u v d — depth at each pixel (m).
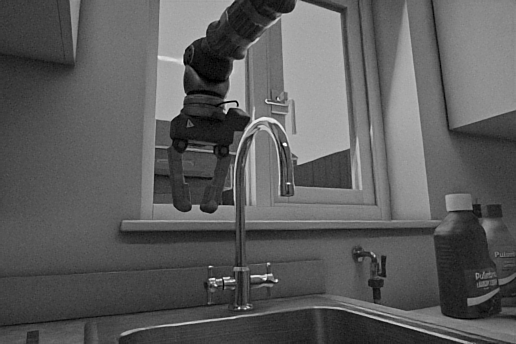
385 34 1.328
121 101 0.751
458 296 0.774
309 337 0.672
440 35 1.265
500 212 0.930
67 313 0.624
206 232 0.782
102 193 0.703
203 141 0.491
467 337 0.465
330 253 0.915
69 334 0.528
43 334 0.530
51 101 0.691
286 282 0.822
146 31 0.803
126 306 0.667
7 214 0.628
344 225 0.916
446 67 1.236
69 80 0.713
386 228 1.015
